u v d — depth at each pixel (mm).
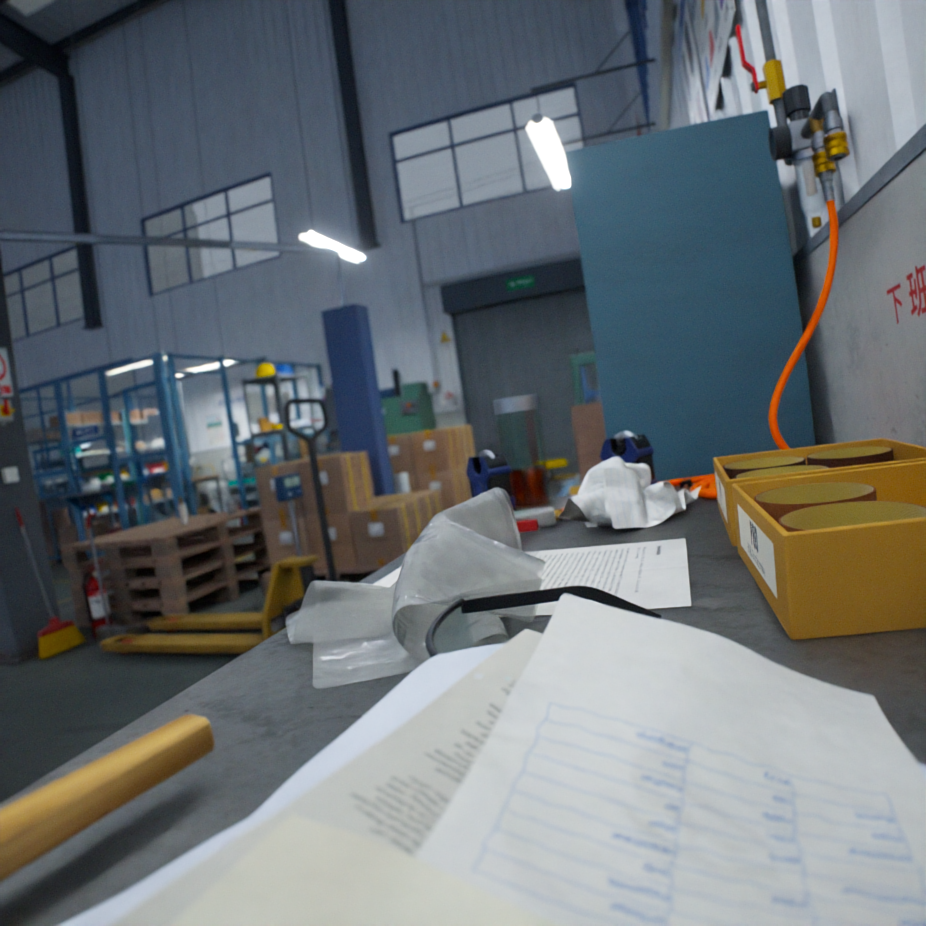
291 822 168
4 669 3376
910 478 484
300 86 9913
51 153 11656
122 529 7261
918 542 309
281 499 3770
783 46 980
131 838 232
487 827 172
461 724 217
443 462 5901
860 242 786
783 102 895
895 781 193
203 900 138
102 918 176
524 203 9105
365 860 153
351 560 4317
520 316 9270
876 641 309
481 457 907
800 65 949
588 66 8613
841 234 857
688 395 1089
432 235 9579
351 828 166
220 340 10889
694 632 274
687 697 227
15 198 12066
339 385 5311
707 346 1071
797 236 1163
